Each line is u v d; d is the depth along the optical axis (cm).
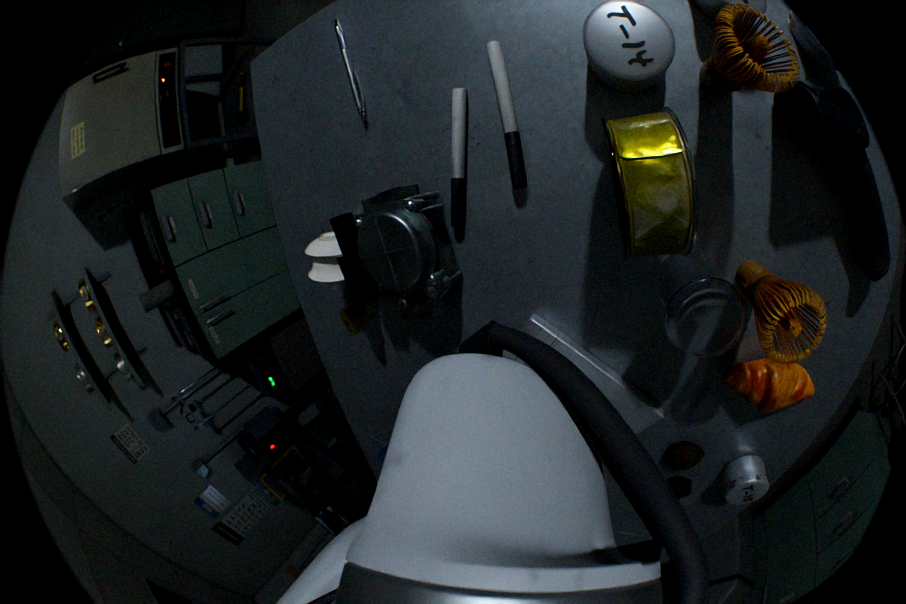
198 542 158.3
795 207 12.8
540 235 26.2
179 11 52.9
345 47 22.6
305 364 211.5
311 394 242.7
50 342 58.6
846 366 13.3
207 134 132.2
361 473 322.1
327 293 47.1
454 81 21.6
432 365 7.6
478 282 32.2
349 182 33.0
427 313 30.4
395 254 25.9
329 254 31.5
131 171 78.0
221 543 181.4
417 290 28.8
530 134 21.7
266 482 204.2
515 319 32.4
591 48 12.9
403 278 27.0
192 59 93.7
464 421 5.9
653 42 10.7
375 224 25.1
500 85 19.3
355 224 27.5
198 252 115.2
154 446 133.9
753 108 11.3
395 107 25.3
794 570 43.4
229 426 196.7
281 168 37.2
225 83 119.0
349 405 66.7
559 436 6.2
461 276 32.2
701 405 25.9
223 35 101.9
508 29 17.1
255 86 30.8
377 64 23.2
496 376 6.9
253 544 217.2
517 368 7.3
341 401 67.9
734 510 29.3
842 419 60.0
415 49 21.0
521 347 7.8
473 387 6.5
